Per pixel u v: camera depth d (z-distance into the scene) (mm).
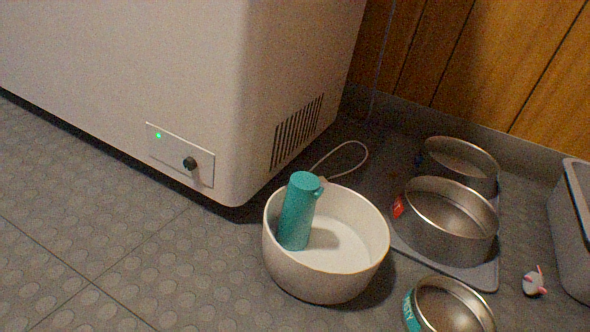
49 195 600
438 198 759
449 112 937
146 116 581
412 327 482
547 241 711
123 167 693
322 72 681
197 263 533
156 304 468
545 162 876
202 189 595
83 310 446
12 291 452
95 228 557
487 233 669
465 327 507
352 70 1016
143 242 549
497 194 813
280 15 450
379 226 564
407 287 558
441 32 862
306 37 549
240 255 558
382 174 814
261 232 607
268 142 581
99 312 447
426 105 958
